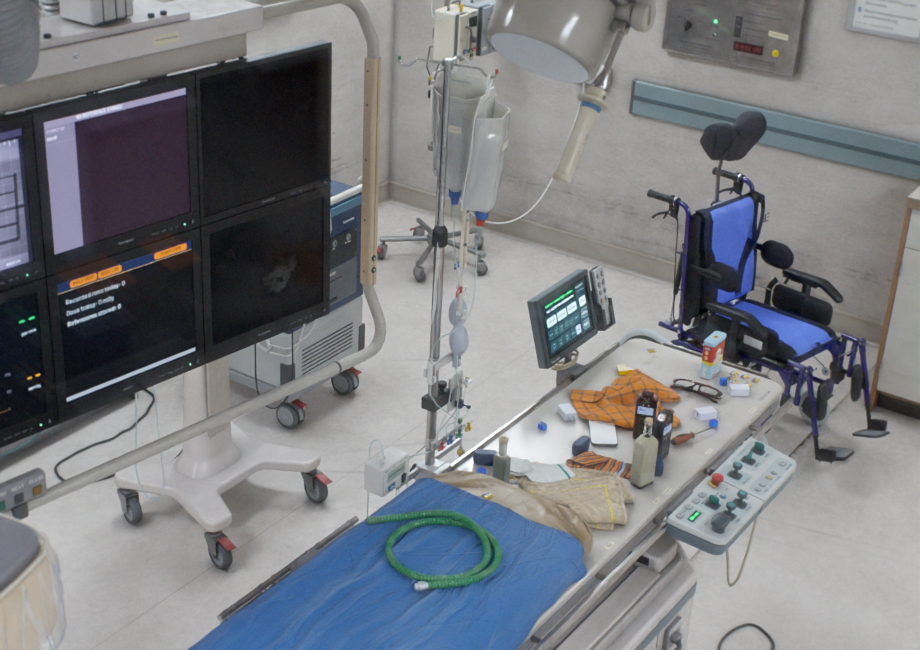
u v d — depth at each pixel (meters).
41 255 3.218
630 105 6.534
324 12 6.683
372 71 3.756
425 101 7.208
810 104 6.076
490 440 3.938
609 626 3.546
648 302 6.581
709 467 3.873
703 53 6.219
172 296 3.550
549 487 3.663
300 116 3.667
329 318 5.426
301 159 3.720
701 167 6.466
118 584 4.580
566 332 4.244
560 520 3.425
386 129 7.364
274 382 5.376
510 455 3.818
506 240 7.154
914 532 5.012
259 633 2.999
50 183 3.176
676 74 6.378
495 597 3.131
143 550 4.746
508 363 6.004
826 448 5.273
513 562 3.254
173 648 4.315
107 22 3.218
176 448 5.313
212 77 3.413
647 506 3.627
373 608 3.088
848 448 5.224
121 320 3.456
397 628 3.029
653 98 6.458
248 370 5.434
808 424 5.651
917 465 5.409
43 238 3.208
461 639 3.005
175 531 4.848
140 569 4.654
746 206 5.429
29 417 3.349
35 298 3.249
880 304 6.208
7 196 3.106
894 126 5.905
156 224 3.432
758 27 6.038
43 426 3.383
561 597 3.285
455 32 6.205
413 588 3.156
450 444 3.879
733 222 5.400
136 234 3.398
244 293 3.729
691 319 5.466
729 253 5.426
